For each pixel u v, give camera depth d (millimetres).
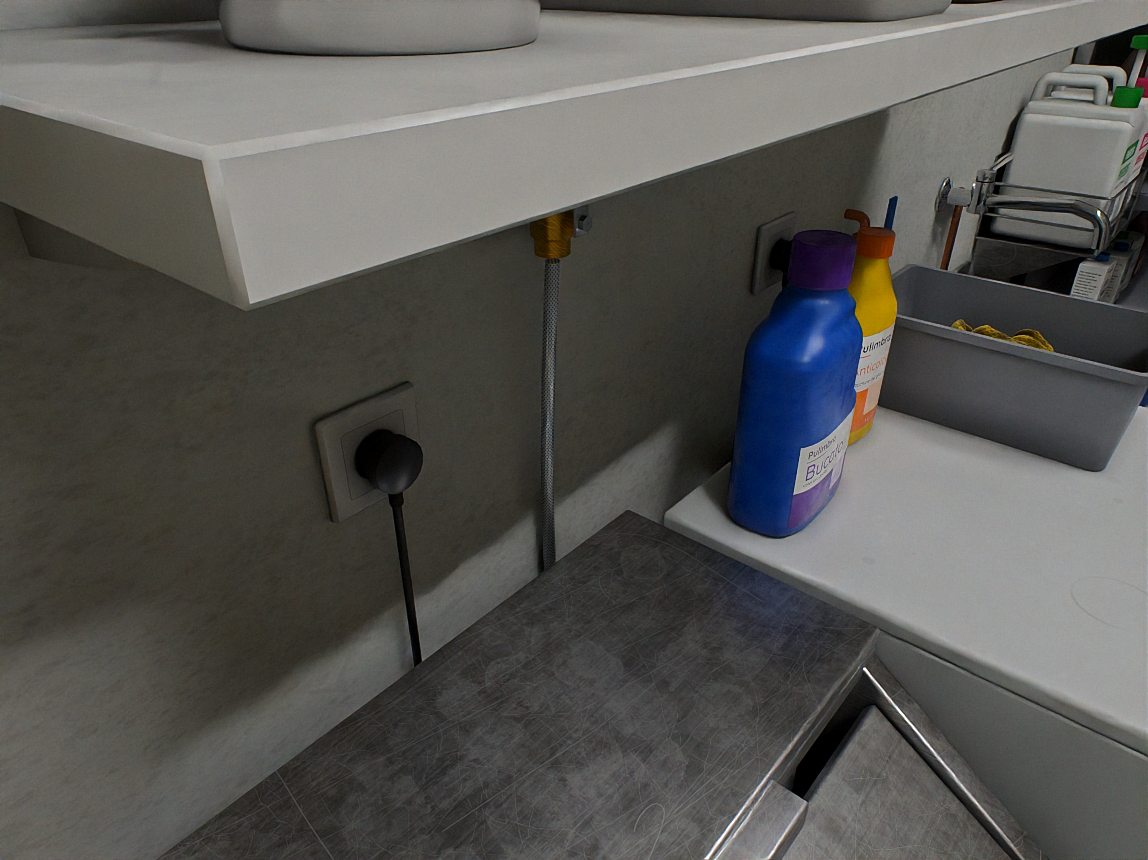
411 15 260
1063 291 2354
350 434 562
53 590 449
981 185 1355
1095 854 686
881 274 885
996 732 702
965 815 637
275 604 572
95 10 376
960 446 979
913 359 1006
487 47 279
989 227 1712
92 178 173
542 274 675
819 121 307
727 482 913
